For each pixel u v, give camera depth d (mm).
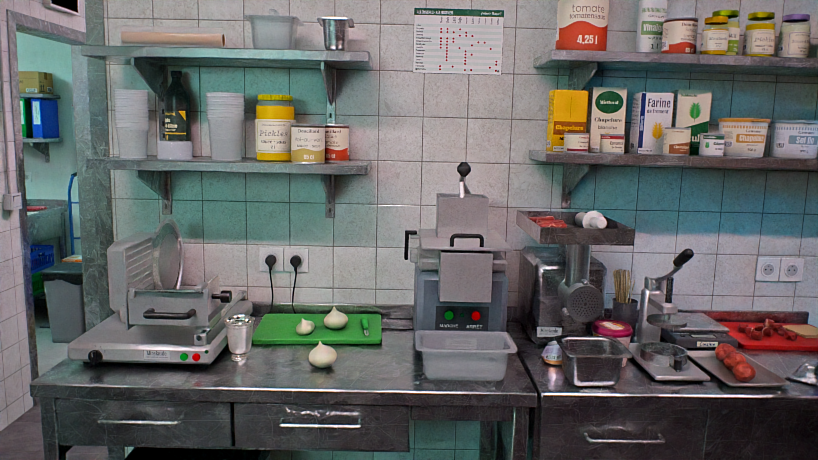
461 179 1893
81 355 1720
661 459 1715
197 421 1645
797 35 1973
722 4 2119
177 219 2204
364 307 2238
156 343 1736
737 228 2237
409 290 2255
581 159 1912
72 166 5191
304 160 1908
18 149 3298
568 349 1778
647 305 1923
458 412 1667
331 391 1629
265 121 1964
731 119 1990
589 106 2048
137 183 2184
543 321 1941
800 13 2127
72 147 5167
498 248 1717
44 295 5018
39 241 4872
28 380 3451
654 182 2208
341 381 1684
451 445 2347
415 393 1633
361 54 1857
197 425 1647
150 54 1848
